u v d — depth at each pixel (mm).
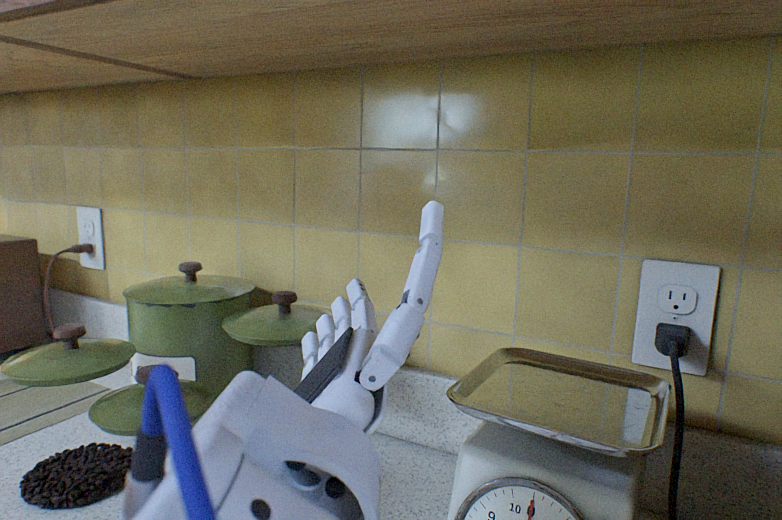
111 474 581
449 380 642
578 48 527
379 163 659
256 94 733
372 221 675
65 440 660
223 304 645
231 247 796
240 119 752
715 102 486
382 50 563
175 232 849
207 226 813
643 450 336
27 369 509
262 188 752
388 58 603
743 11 393
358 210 683
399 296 673
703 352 516
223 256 806
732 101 480
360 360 287
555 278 578
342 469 206
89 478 562
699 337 516
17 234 1068
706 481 523
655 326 531
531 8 404
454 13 423
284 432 207
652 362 539
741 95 476
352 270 700
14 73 774
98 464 592
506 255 600
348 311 397
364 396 257
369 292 693
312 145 701
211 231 811
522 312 601
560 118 552
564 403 422
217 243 808
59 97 940
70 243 987
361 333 322
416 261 309
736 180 488
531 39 498
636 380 469
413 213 647
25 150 1013
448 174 618
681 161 506
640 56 509
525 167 576
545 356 514
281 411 217
